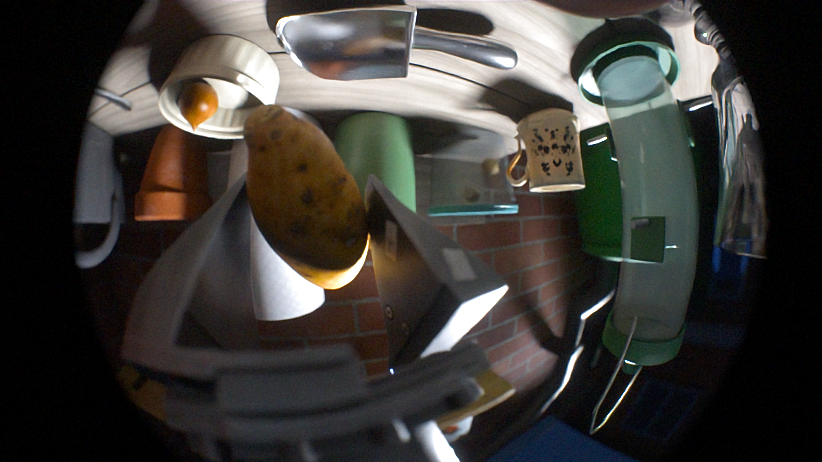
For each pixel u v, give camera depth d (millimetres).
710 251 525
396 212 78
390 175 220
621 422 1052
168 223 192
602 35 70
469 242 466
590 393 1911
